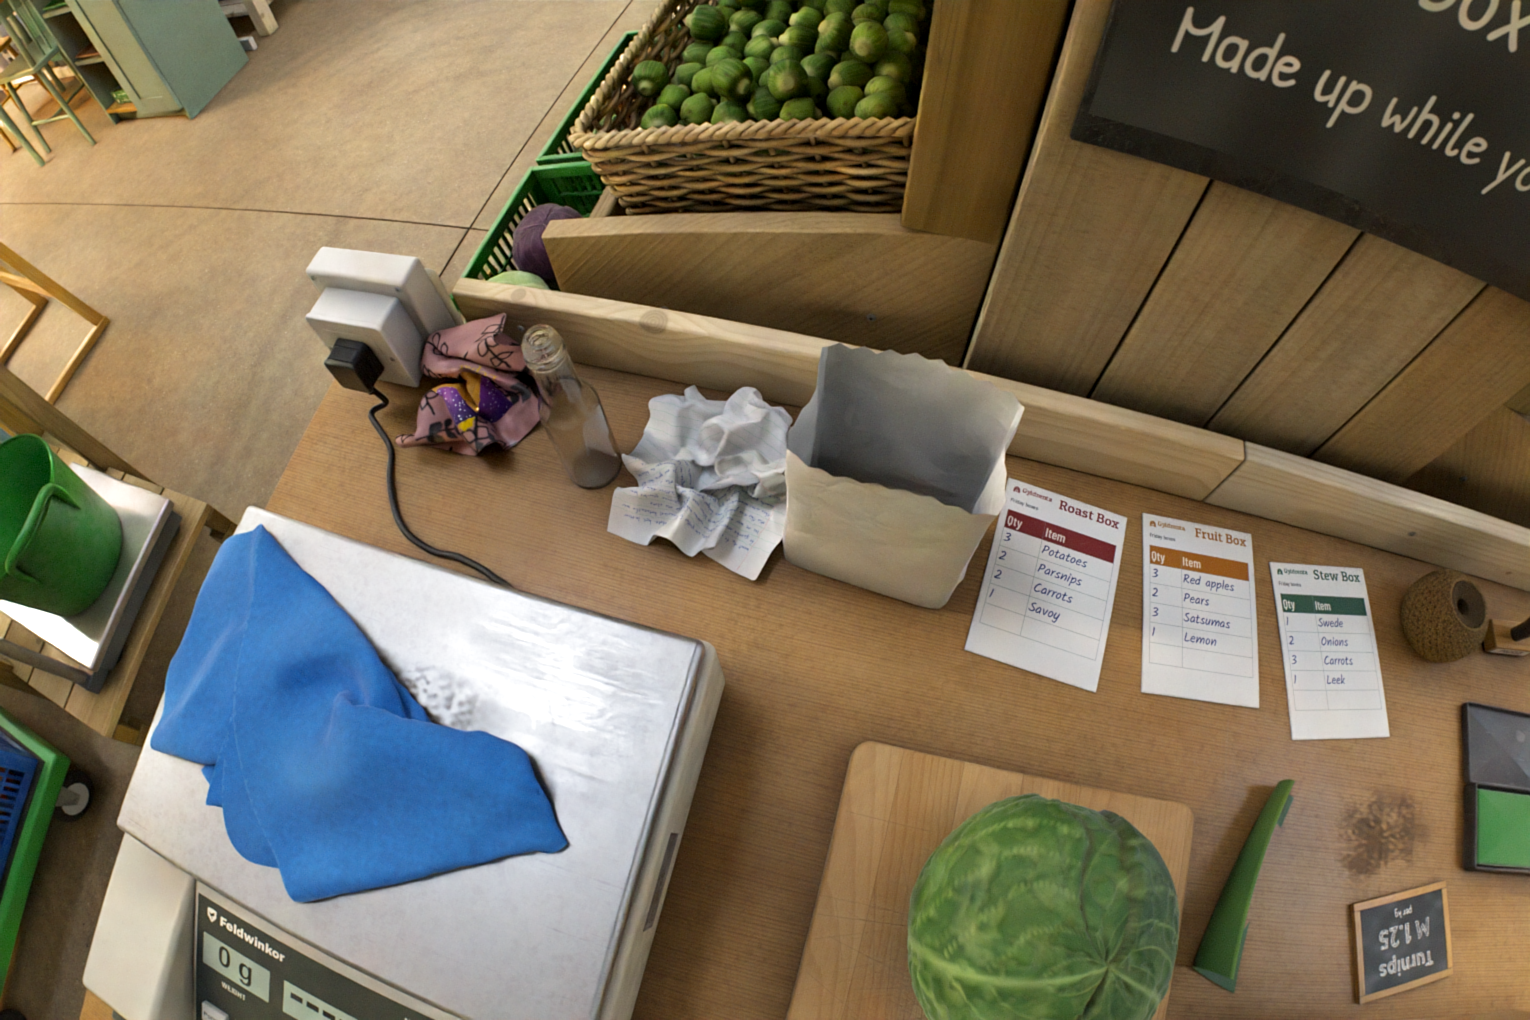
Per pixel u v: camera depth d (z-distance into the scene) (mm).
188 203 2085
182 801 363
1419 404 431
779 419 562
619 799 371
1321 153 305
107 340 1826
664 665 402
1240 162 330
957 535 417
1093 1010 292
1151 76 308
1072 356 517
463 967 331
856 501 423
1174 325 457
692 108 551
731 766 493
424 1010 338
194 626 410
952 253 496
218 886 342
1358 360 421
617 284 624
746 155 513
